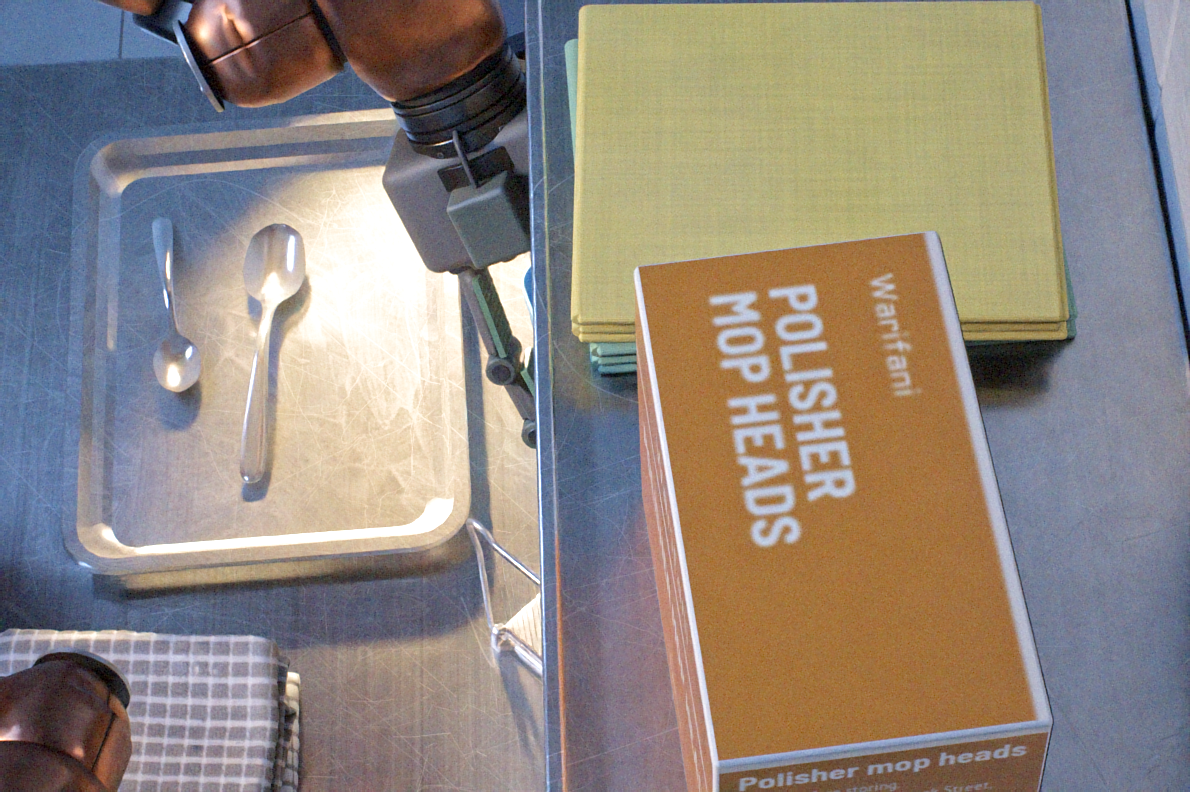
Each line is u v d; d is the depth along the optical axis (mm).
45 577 1728
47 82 1941
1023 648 962
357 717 1670
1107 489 1173
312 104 1923
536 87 1282
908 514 992
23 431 1786
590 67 1260
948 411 1015
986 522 989
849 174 1223
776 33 1267
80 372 1785
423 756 1655
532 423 1482
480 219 1382
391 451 1767
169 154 1891
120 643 1615
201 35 1355
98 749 1278
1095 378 1202
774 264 1052
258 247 1843
